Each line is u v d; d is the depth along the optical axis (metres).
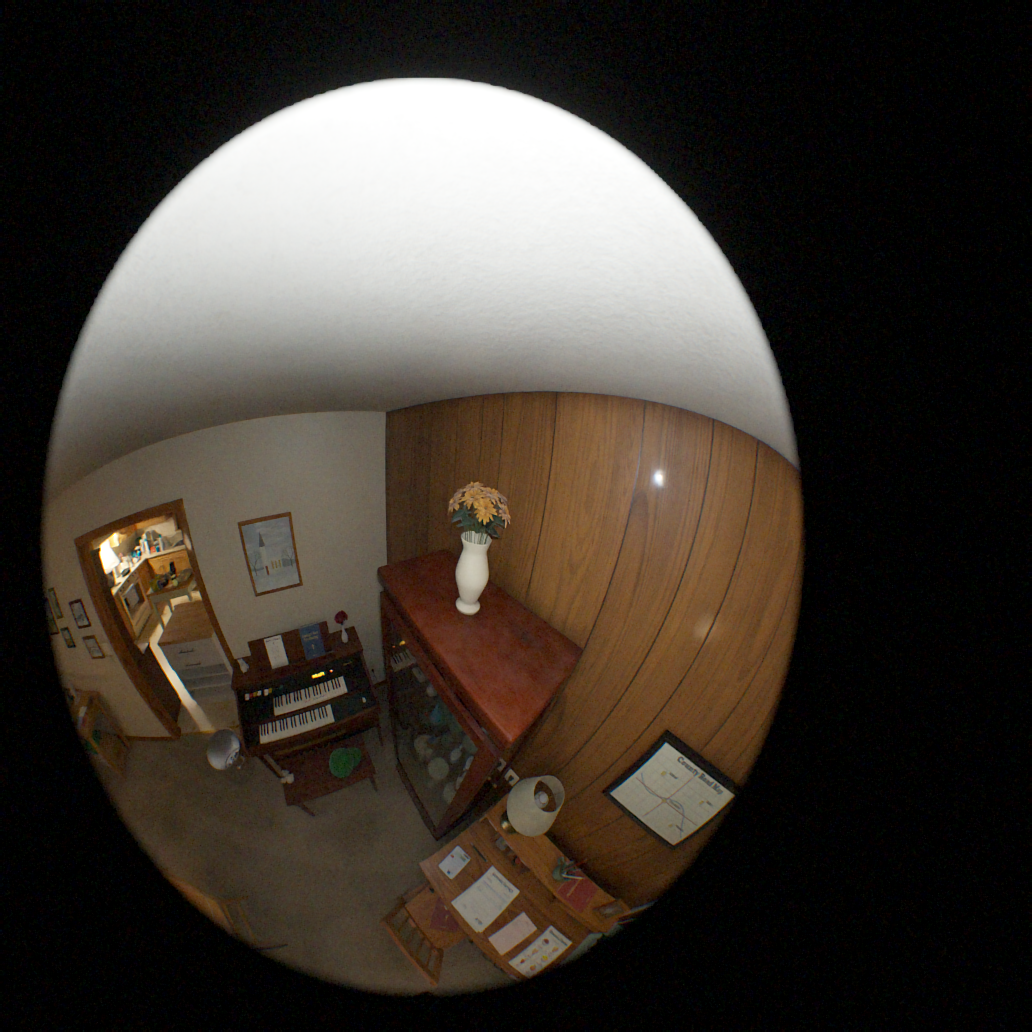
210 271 0.072
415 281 0.172
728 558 0.168
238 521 1.170
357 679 1.573
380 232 0.102
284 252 0.097
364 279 0.163
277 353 0.307
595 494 0.466
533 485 0.636
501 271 0.139
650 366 0.181
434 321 0.262
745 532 0.125
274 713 1.189
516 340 0.282
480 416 0.777
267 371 0.383
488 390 0.668
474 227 0.094
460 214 0.083
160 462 0.737
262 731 1.092
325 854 0.819
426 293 0.194
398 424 1.370
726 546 0.173
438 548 1.170
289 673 1.335
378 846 0.962
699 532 0.235
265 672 1.254
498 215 0.077
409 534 1.448
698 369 0.105
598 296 0.120
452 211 0.081
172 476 0.816
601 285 0.104
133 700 0.663
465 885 0.465
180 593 1.970
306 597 1.596
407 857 0.906
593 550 0.490
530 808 0.467
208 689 1.603
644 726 0.326
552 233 0.077
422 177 0.054
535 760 0.692
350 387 0.690
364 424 1.470
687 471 0.247
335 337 0.298
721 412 0.127
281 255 0.099
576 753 0.525
